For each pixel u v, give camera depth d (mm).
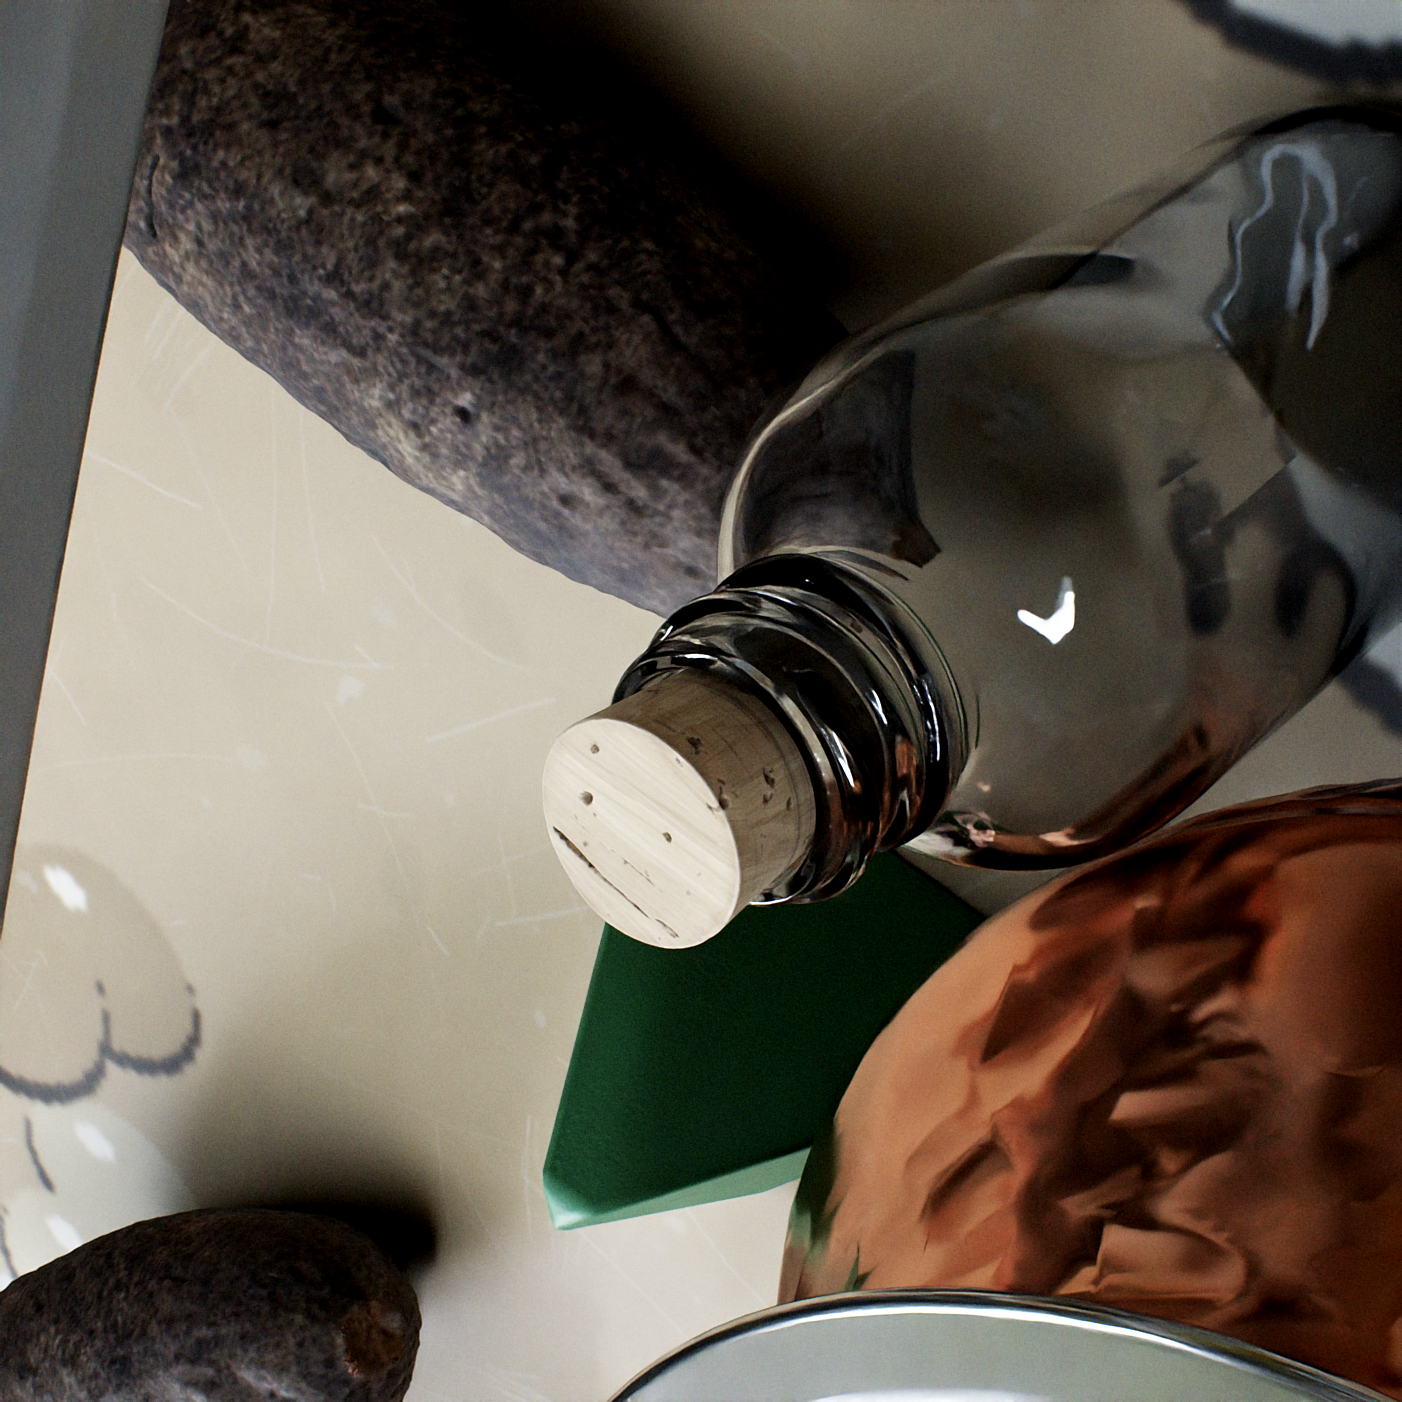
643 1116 291
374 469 335
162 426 354
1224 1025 208
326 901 373
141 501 363
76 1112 431
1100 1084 214
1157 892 220
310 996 383
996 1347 183
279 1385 363
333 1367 362
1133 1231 203
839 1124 248
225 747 373
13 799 78
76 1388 385
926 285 278
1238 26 246
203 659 368
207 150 272
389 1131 385
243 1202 413
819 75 275
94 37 73
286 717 362
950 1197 222
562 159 265
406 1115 381
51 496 77
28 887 414
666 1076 293
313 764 363
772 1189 343
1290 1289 193
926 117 270
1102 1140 210
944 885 307
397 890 363
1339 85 243
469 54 272
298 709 360
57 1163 441
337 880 370
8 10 70
